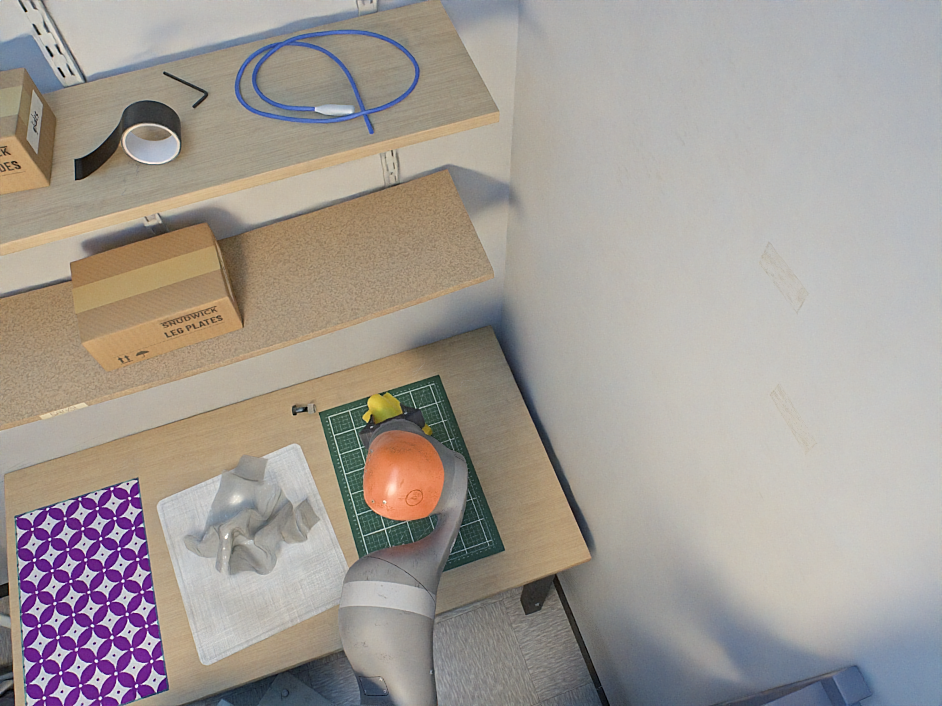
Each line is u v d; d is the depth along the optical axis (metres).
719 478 0.921
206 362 1.146
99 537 1.601
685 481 1.029
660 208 0.858
